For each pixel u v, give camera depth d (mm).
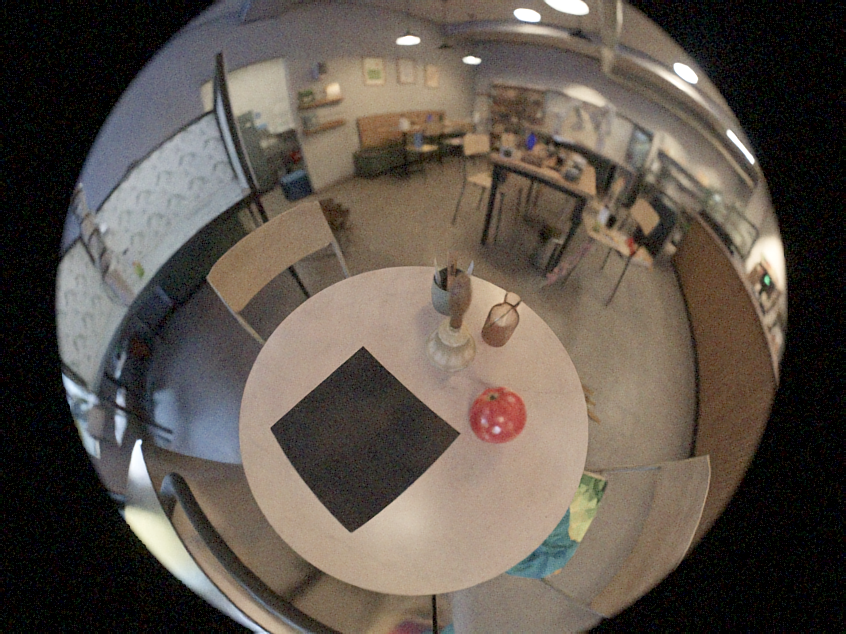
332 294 403
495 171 1166
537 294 1341
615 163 1665
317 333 349
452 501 190
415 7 876
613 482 532
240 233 1692
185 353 1043
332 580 133
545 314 1238
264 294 1415
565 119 2347
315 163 2276
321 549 129
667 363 875
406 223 1895
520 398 212
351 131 2343
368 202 2234
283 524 144
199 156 786
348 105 2003
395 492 199
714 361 476
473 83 3192
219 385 932
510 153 1034
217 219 625
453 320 254
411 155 2976
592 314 1219
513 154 1045
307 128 1811
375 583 99
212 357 1052
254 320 1261
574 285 1390
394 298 393
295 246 584
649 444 581
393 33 1353
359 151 2551
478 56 2514
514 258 1571
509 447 230
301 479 199
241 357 1074
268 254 528
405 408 272
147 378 788
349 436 245
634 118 1479
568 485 177
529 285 1393
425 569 121
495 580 326
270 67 1462
